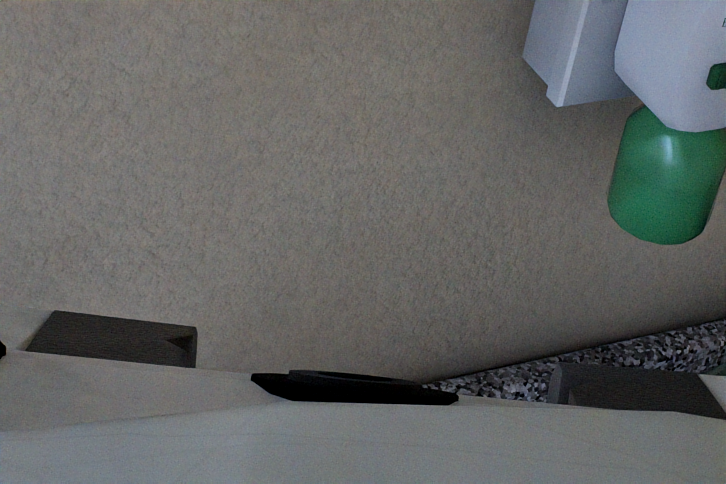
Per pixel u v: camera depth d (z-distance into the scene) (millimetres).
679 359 803
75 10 580
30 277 638
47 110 598
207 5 601
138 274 659
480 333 762
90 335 120
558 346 790
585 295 777
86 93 601
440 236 716
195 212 653
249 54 621
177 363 116
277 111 642
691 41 615
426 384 758
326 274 701
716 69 621
